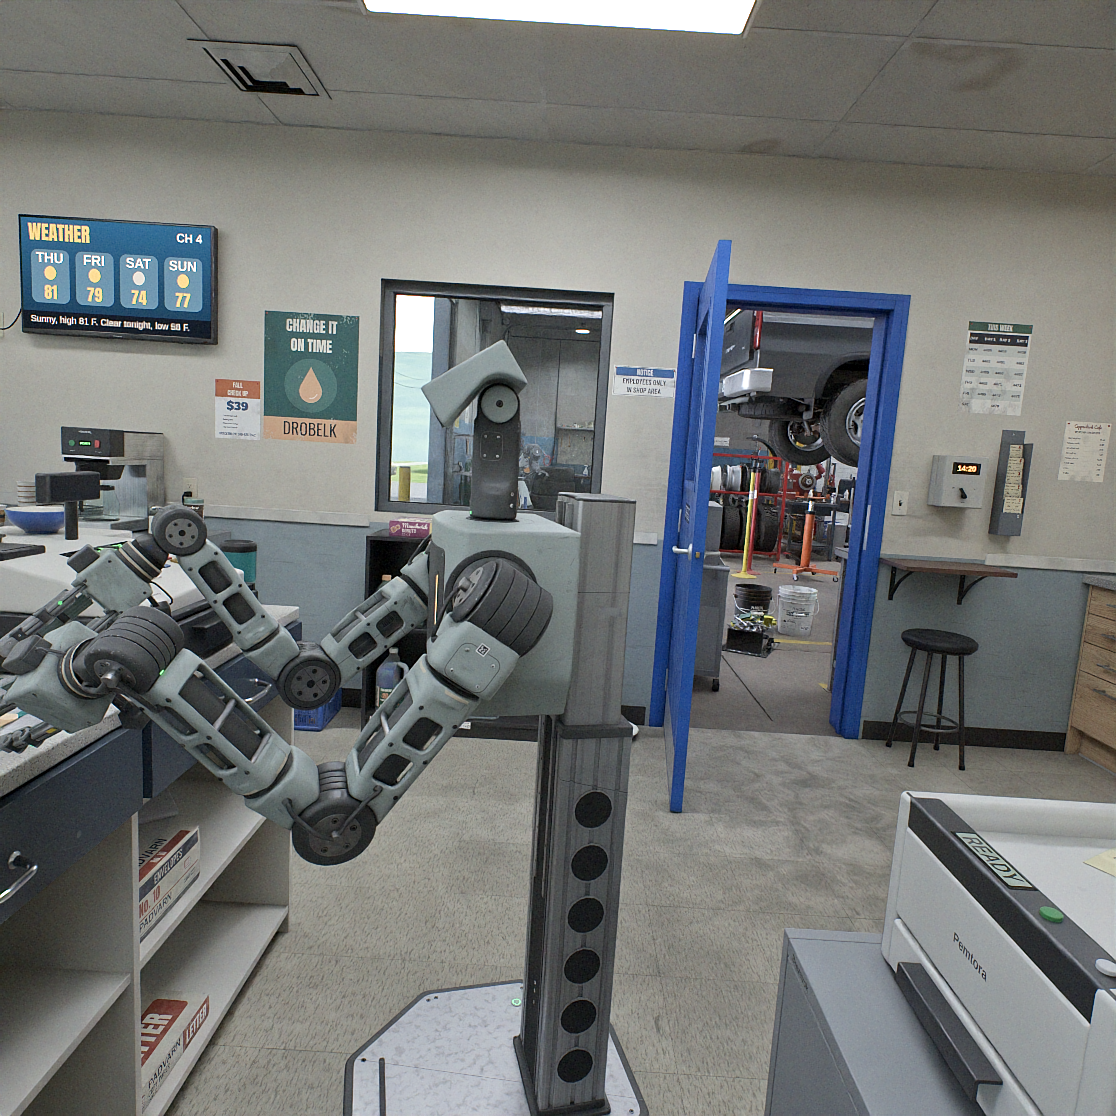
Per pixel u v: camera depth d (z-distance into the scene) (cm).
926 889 83.9
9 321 348.3
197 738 79.0
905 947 87.1
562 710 105.6
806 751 350.3
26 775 93.6
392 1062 127.8
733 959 199.3
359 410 352.2
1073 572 359.3
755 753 343.9
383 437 360.7
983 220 338.7
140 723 83.7
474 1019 138.5
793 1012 94.1
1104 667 340.2
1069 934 64.0
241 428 353.6
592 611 109.9
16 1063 104.6
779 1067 98.1
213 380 351.0
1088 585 360.1
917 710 369.0
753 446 1755.8
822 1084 83.4
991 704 368.3
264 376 350.4
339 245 342.6
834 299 342.6
